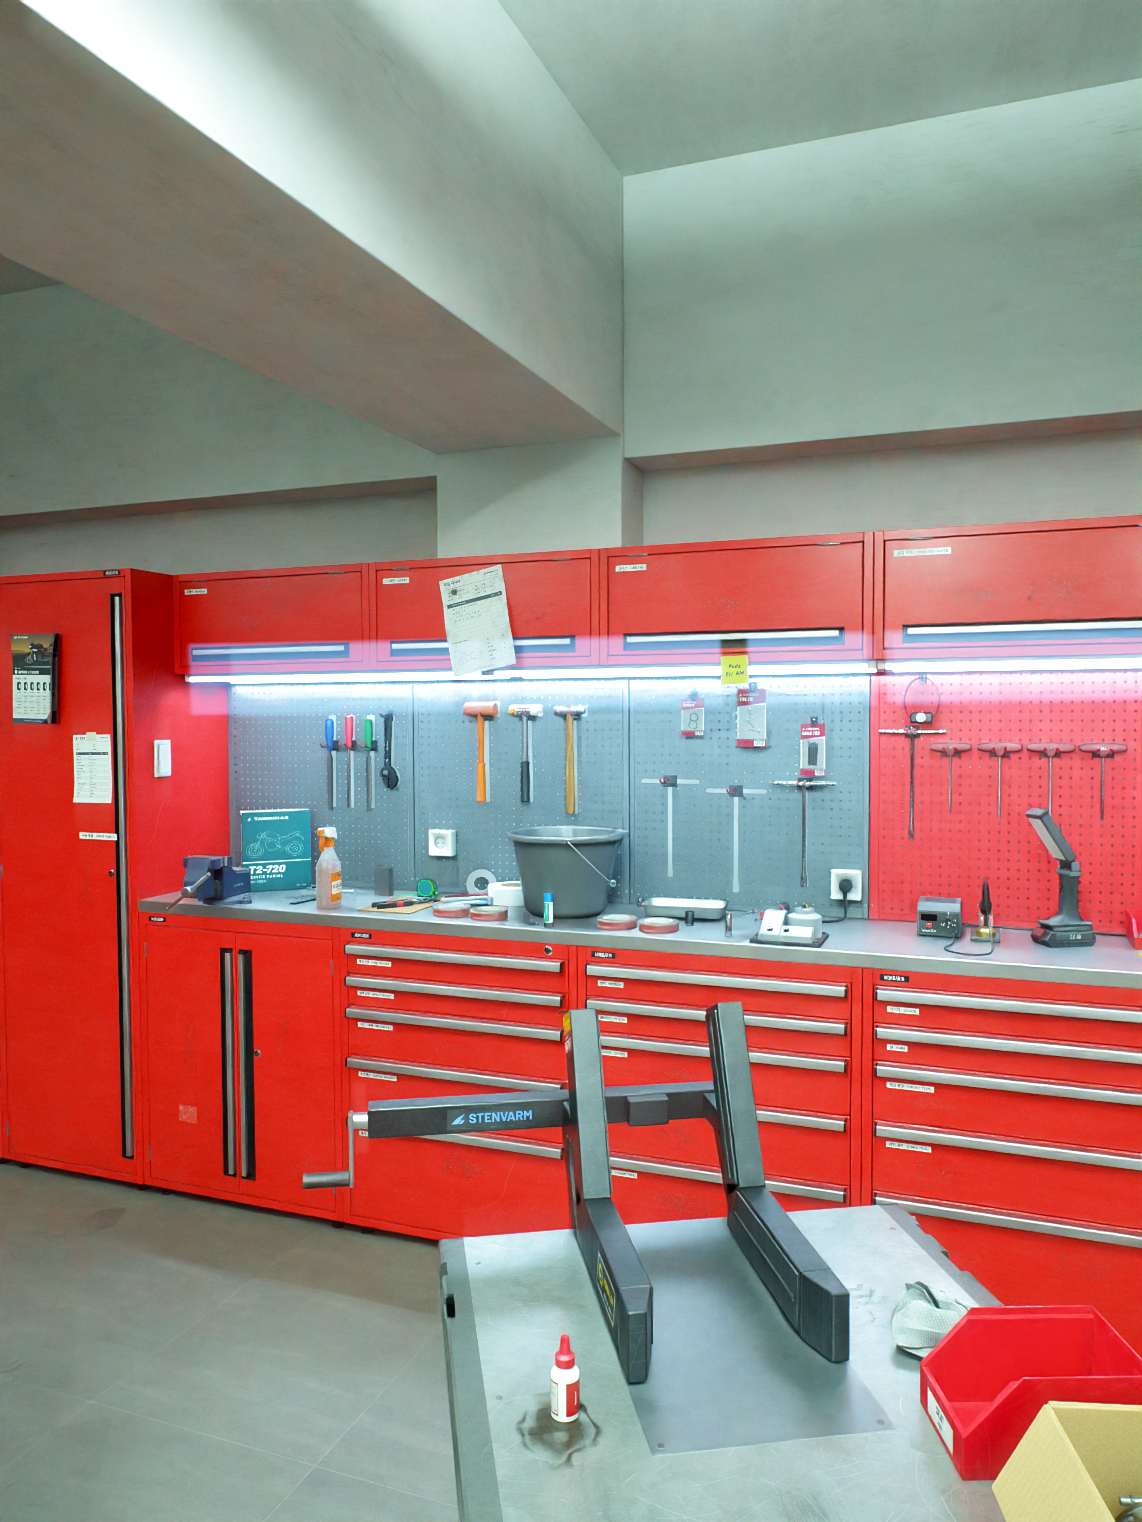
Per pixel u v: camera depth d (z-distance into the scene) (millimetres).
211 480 3738
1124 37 2529
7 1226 3391
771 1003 2822
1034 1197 2612
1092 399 2756
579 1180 1711
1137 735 2899
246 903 3465
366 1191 3289
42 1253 3219
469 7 2261
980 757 3063
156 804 3633
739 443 3081
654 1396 1348
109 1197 3592
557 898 3160
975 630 2773
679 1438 1270
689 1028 2904
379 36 1939
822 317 2986
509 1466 1224
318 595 3484
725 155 3057
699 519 3325
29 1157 3773
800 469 3210
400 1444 2370
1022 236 2799
